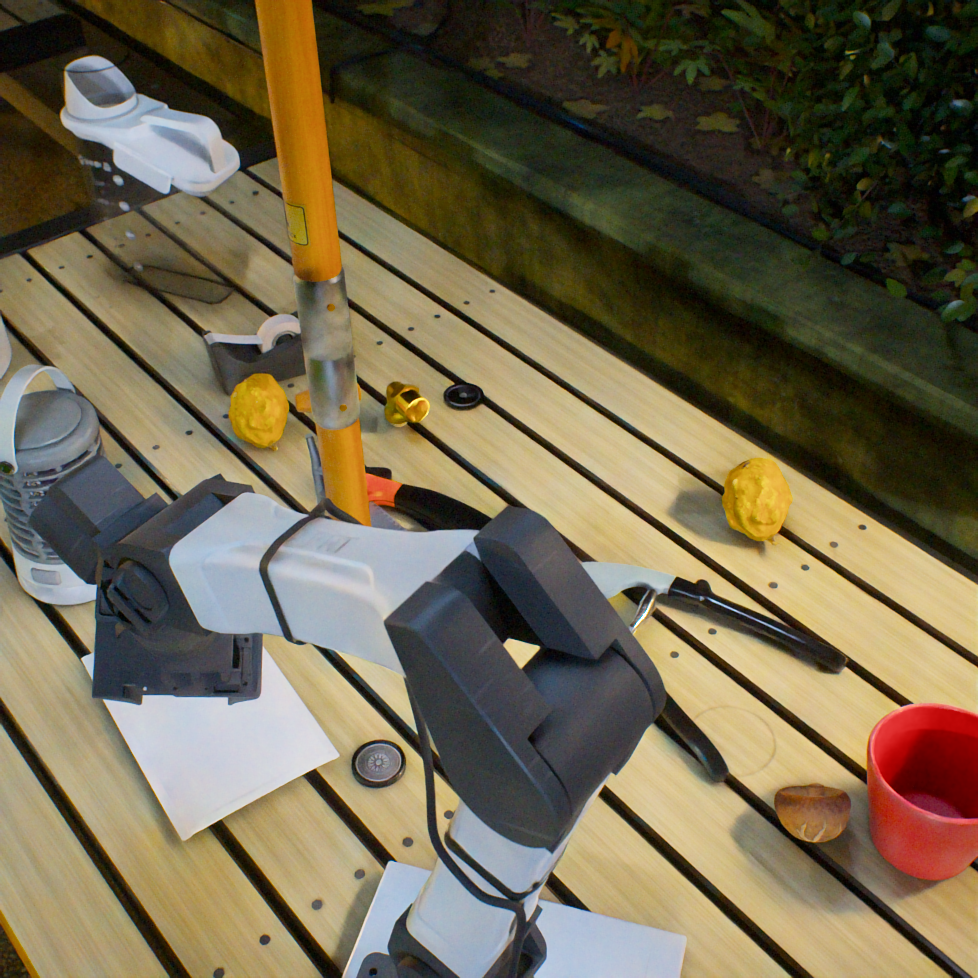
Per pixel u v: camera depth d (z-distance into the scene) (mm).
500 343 1501
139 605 715
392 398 1337
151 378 1466
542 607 579
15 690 1124
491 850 647
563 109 2183
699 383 1930
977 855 935
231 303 1578
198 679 860
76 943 940
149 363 1488
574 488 1297
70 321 1560
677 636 1147
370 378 1450
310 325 1028
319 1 2573
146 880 977
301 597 626
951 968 905
